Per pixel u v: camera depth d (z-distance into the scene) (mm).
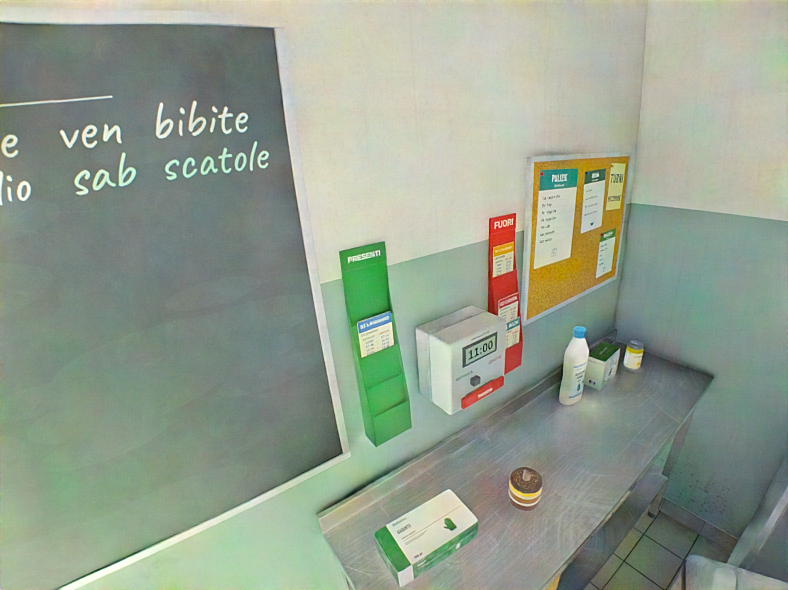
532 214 1046
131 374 549
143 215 507
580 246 1259
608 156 1217
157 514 627
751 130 1060
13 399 450
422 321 925
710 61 1092
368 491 929
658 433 1100
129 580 628
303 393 758
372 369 823
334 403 808
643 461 1005
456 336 843
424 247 865
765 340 1179
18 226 412
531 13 866
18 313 434
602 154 1189
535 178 1012
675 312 1432
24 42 365
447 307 966
